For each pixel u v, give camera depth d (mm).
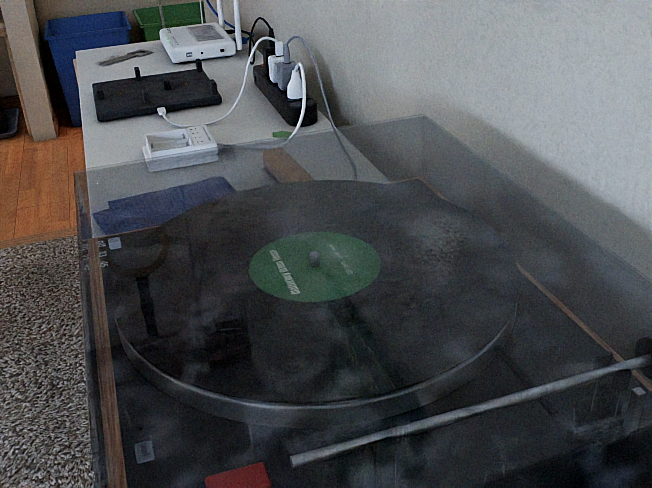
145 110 1128
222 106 1158
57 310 2035
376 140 1003
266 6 1461
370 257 544
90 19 3468
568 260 612
